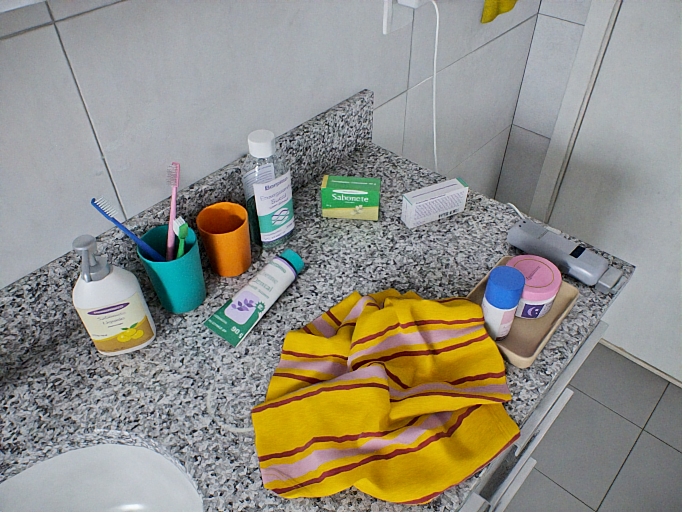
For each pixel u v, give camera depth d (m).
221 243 0.715
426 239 0.819
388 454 0.559
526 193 1.629
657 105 1.257
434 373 0.645
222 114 0.742
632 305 1.587
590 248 0.800
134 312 0.638
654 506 1.375
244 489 0.554
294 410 0.597
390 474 0.542
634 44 1.222
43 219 0.620
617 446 1.490
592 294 0.736
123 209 0.697
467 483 0.555
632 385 1.626
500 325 0.651
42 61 0.540
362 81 0.938
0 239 0.594
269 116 0.811
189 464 0.573
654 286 1.506
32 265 0.637
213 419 0.610
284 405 0.600
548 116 1.451
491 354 0.642
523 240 0.781
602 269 0.732
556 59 1.356
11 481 0.604
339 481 0.531
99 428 0.605
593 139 1.403
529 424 0.643
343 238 0.823
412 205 0.804
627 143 1.349
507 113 1.478
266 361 0.665
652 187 1.365
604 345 1.731
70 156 0.609
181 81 0.670
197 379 0.648
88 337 0.695
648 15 1.174
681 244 1.391
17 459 0.586
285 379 0.633
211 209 0.749
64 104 0.577
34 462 0.604
